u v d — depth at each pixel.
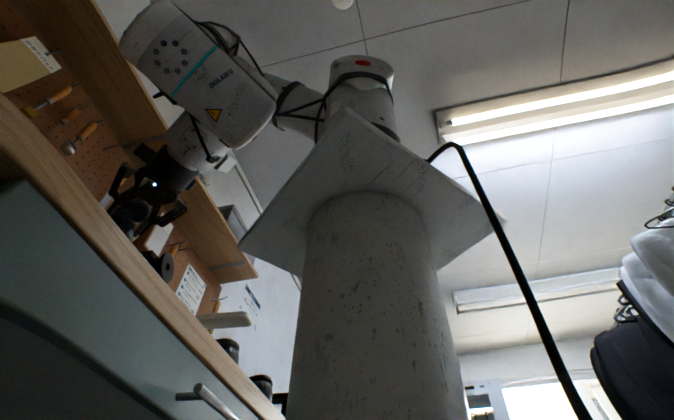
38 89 0.983
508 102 1.898
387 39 1.747
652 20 1.671
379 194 0.368
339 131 0.329
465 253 2.680
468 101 1.935
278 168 2.237
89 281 0.333
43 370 0.351
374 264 0.293
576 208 2.383
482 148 2.115
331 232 0.339
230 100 0.496
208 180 1.626
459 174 2.234
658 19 1.671
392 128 0.529
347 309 0.265
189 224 1.521
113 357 0.342
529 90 1.886
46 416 0.418
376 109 0.543
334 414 0.213
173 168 0.608
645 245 1.247
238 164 2.213
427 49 1.772
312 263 0.330
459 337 3.406
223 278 1.743
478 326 3.282
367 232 0.323
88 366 0.329
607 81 1.807
